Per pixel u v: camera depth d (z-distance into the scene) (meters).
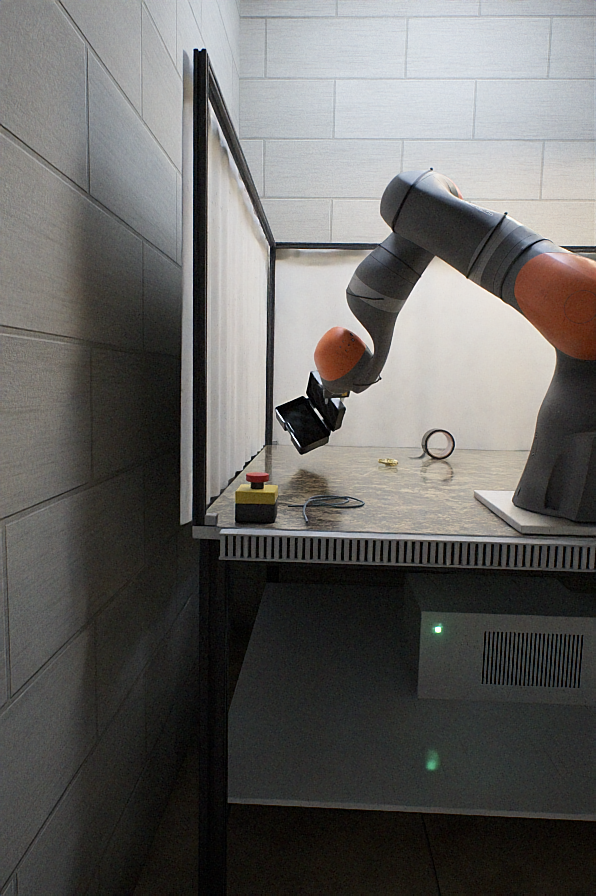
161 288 1.255
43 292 0.738
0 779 0.667
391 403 2.264
